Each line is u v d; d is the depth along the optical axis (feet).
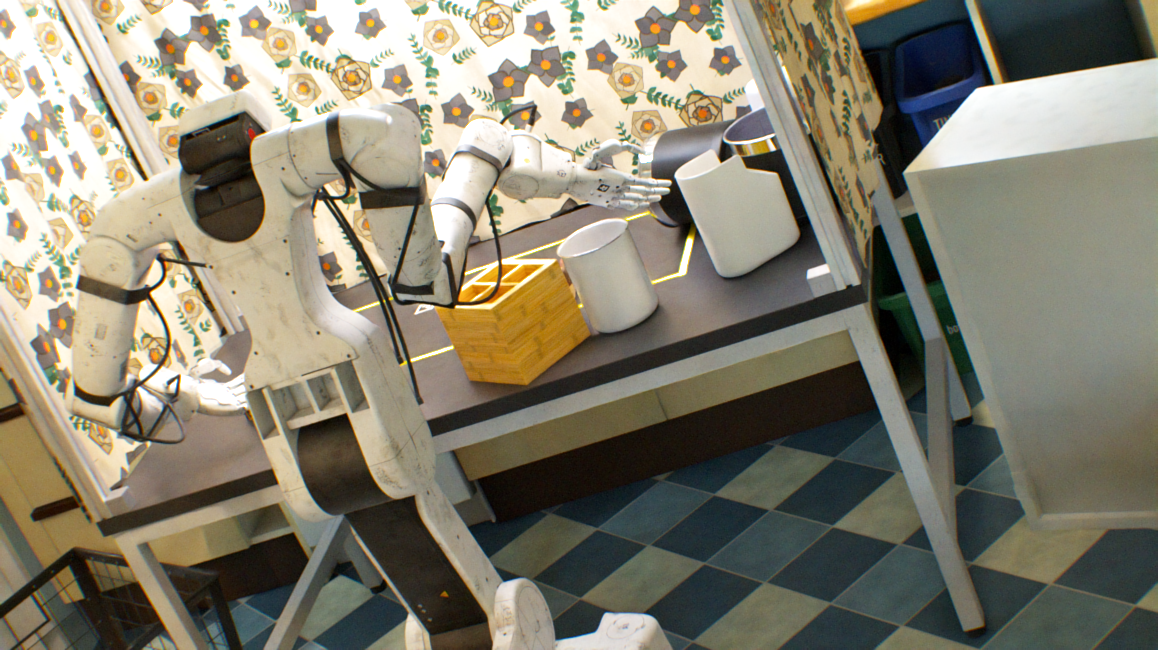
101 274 8.866
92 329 8.956
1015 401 10.802
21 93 11.720
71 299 11.650
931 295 12.995
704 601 12.062
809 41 10.206
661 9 11.950
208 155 8.576
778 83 9.156
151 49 12.684
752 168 10.551
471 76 12.401
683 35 12.026
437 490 9.295
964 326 10.647
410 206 8.535
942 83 13.633
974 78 12.313
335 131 8.343
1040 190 9.940
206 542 14.630
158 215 8.658
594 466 14.005
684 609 12.075
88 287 8.882
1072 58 13.925
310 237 8.759
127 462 11.702
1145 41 12.584
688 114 12.244
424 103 12.510
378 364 8.828
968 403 12.727
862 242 9.944
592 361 10.112
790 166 9.338
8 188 11.305
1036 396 10.696
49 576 13.926
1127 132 9.503
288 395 8.967
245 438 11.274
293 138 8.416
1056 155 9.700
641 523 13.398
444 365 10.992
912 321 13.181
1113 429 10.509
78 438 10.907
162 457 11.589
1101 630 9.989
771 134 10.986
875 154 11.157
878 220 12.762
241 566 14.884
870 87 11.767
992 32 13.933
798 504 12.699
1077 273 10.089
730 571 12.270
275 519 14.766
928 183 10.328
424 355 11.286
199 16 12.505
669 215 11.213
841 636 11.036
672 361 9.928
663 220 11.289
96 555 13.833
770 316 9.720
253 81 12.612
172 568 12.995
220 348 13.786
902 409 9.871
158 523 10.995
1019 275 10.314
